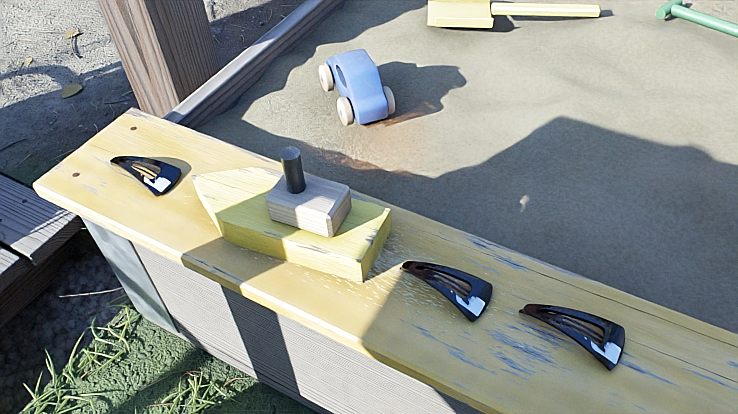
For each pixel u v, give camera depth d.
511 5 0.854
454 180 0.653
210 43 0.804
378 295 0.488
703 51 0.784
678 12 0.832
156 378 0.741
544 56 0.800
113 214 0.564
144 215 0.561
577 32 0.839
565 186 0.635
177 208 0.566
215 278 0.520
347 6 0.932
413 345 0.456
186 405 0.707
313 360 0.591
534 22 0.885
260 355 0.661
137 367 0.754
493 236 0.587
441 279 0.480
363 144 0.707
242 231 0.510
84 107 1.131
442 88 0.754
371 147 0.700
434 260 0.510
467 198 0.633
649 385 0.426
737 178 0.638
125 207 0.570
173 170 0.591
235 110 0.762
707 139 0.690
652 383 0.426
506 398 0.424
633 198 0.613
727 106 0.721
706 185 0.630
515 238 0.588
